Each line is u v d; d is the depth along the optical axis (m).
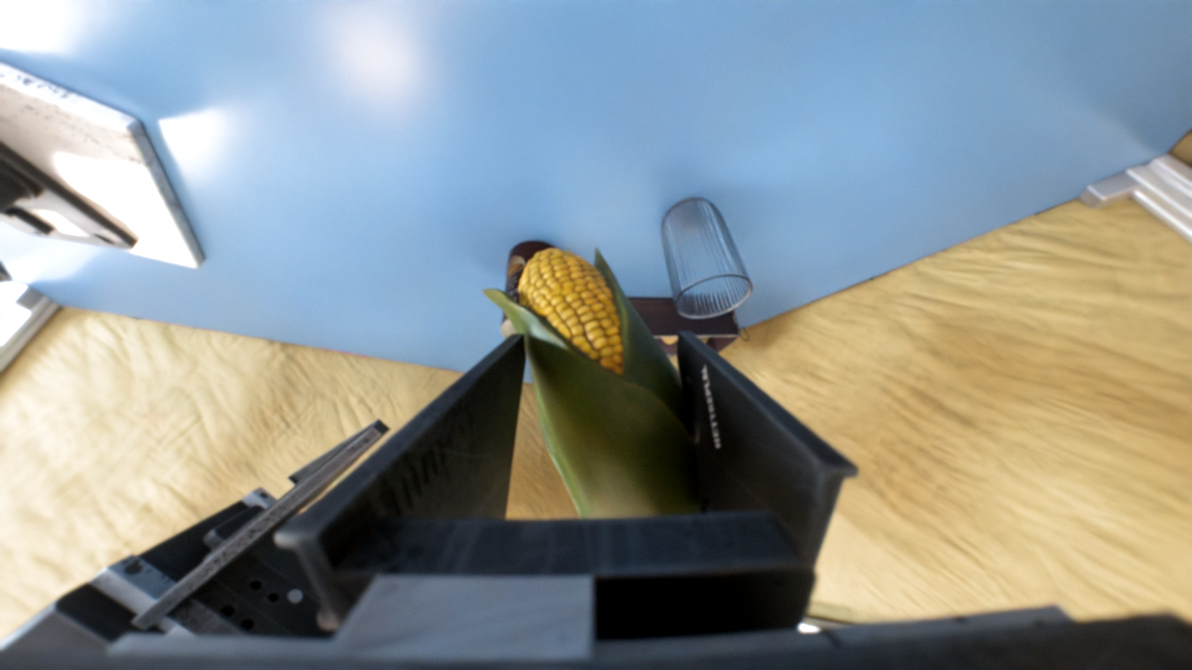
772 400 0.051
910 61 0.203
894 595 0.385
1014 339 0.362
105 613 0.072
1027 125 0.252
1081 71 0.212
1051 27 0.186
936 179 0.306
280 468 0.456
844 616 0.418
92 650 0.068
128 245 0.256
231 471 0.417
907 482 0.406
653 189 0.297
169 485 0.373
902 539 0.394
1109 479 0.289
